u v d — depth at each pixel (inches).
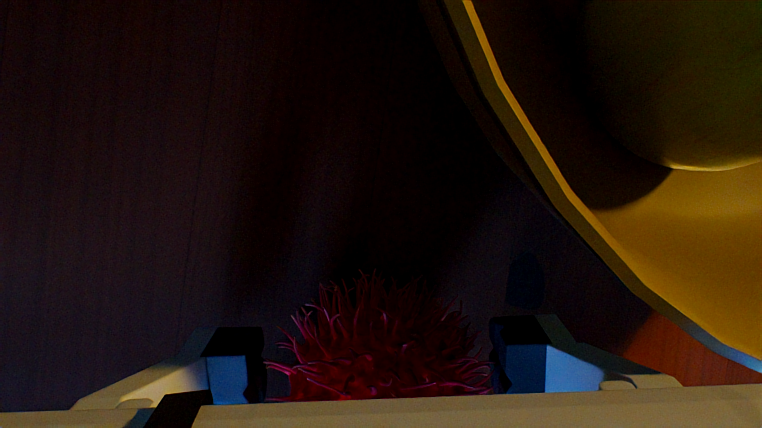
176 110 5.44
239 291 5.74
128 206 5.38
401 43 6.05
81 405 3.81
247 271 5.75
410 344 4.65
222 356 4.55
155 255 5.48
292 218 5.84
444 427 2.93
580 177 5.67
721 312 4.42
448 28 3.30
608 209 5.66
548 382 4.58
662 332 7.35
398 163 6.13
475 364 5.16
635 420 2.92
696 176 6.44
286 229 5.83
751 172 6.63
